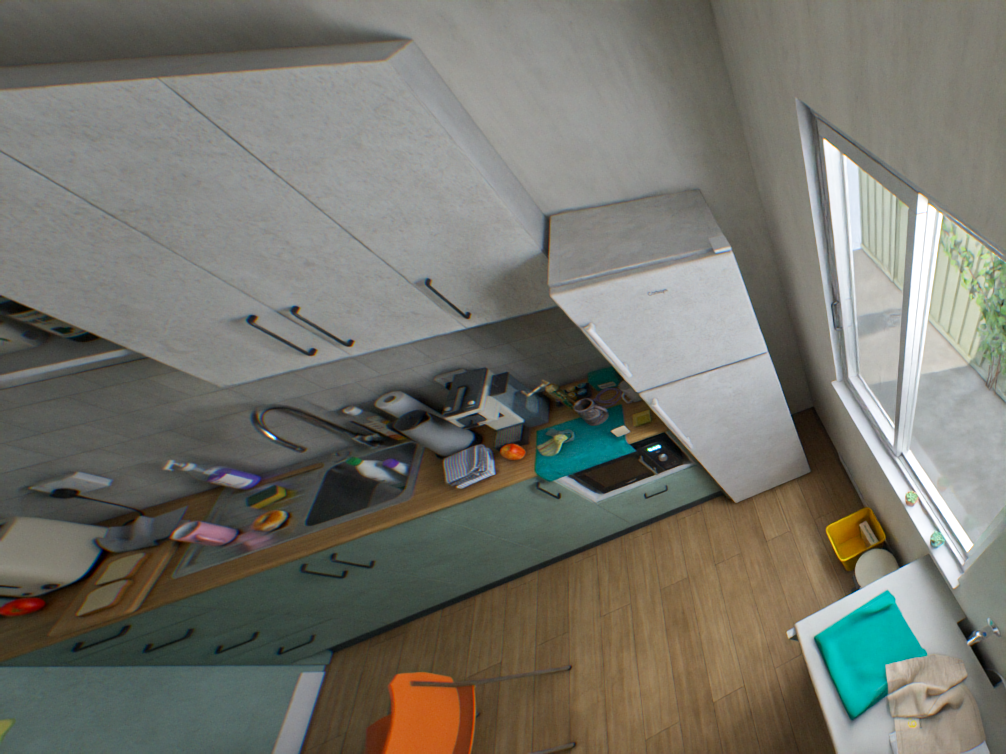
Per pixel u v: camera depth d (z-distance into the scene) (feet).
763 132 3.880
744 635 6.624
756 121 3.958
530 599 6.974
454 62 3.389
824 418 8.673
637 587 7.102
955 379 10.463
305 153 2.853
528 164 4.088
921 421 9.574
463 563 5.986
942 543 3.934
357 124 2.859
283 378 4.509
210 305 3.214
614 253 3.886
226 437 4.694
